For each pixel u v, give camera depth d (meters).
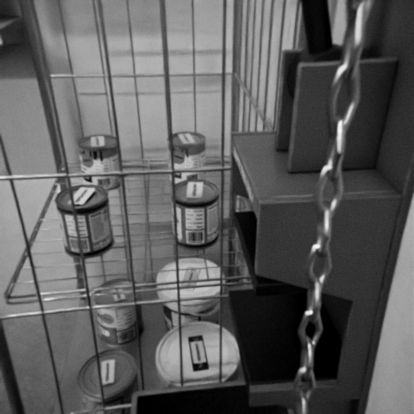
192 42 1.490
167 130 1.476
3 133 1.572
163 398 1.027
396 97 0.514
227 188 1.770
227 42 1.502
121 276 1.921
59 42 1.451
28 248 0.849
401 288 0.551
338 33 0.700
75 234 0.993
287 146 0.617
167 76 0.722
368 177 0.548
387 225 0.527
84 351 1.553
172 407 1.044
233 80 1.412
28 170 1.645
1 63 1.465
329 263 0.278
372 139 0.548
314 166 0.557
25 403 1.590
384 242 0.538
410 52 0.485
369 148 0.553
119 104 1.562
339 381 0.652
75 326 1.651
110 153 1.262
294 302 0.796
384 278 0.567
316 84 0.507
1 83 1.494
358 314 0.591
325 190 0.520
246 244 0.651
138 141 1.634
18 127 1.567
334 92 0.224
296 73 0.536
